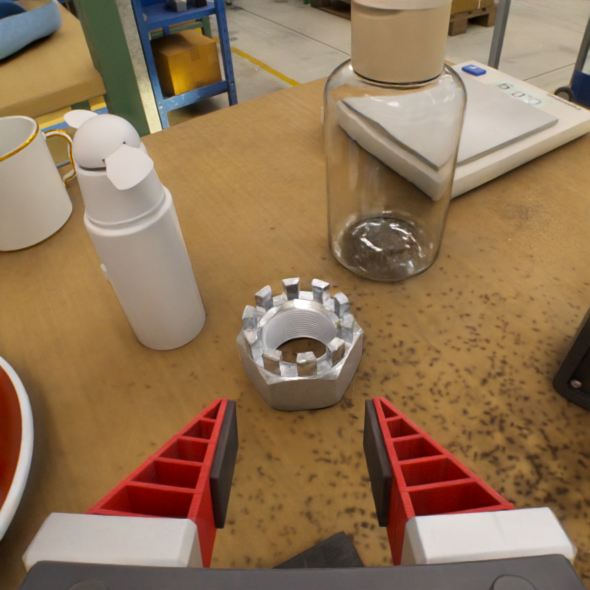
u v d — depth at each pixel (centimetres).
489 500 9.1
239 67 277.8
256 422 19.9
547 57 279.8
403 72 17.9
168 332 21.7
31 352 22.7
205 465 10.0
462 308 23.7
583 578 14.9
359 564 15.5
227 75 223.3
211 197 31.0
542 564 6.2
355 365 20.8
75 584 5.8
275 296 21.4
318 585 6.0
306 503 17.4
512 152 30.2
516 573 6.1
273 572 6.2
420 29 16.7
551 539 7.5
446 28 17.5
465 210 29.1
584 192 30.1
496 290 24.4
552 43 297.7
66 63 42.7
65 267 27.0
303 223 28.7
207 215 29.7
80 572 6.0
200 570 6.2
